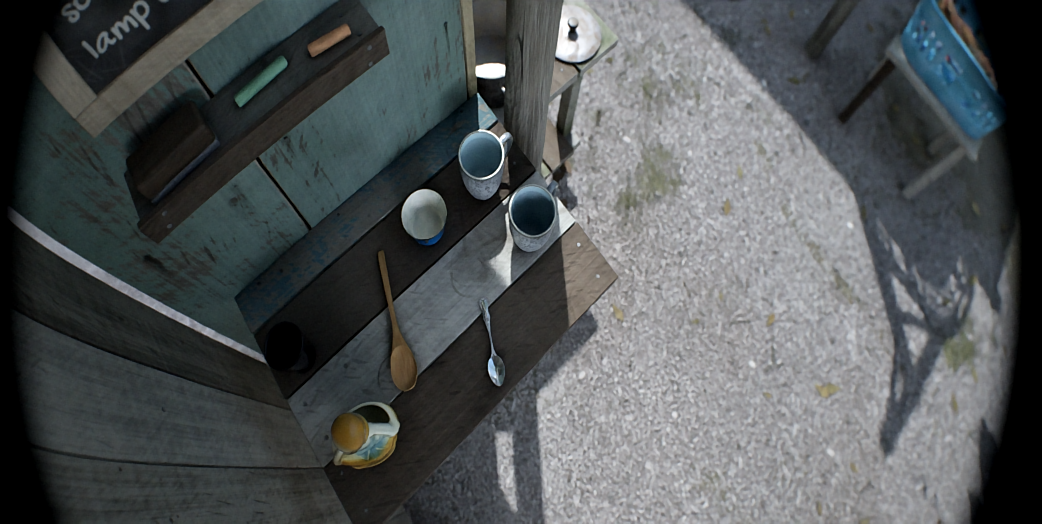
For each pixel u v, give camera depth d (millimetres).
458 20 777
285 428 928
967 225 1877
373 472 740
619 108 1969
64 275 477
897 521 1498
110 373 480
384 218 877
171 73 476
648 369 1646
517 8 692
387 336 806
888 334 1706
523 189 787
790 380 1647
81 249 514
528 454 1549
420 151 914
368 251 850
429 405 774
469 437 1559
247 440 735
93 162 462
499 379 784
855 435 1591
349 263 842
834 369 1663
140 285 629
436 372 791
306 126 687
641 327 1690
